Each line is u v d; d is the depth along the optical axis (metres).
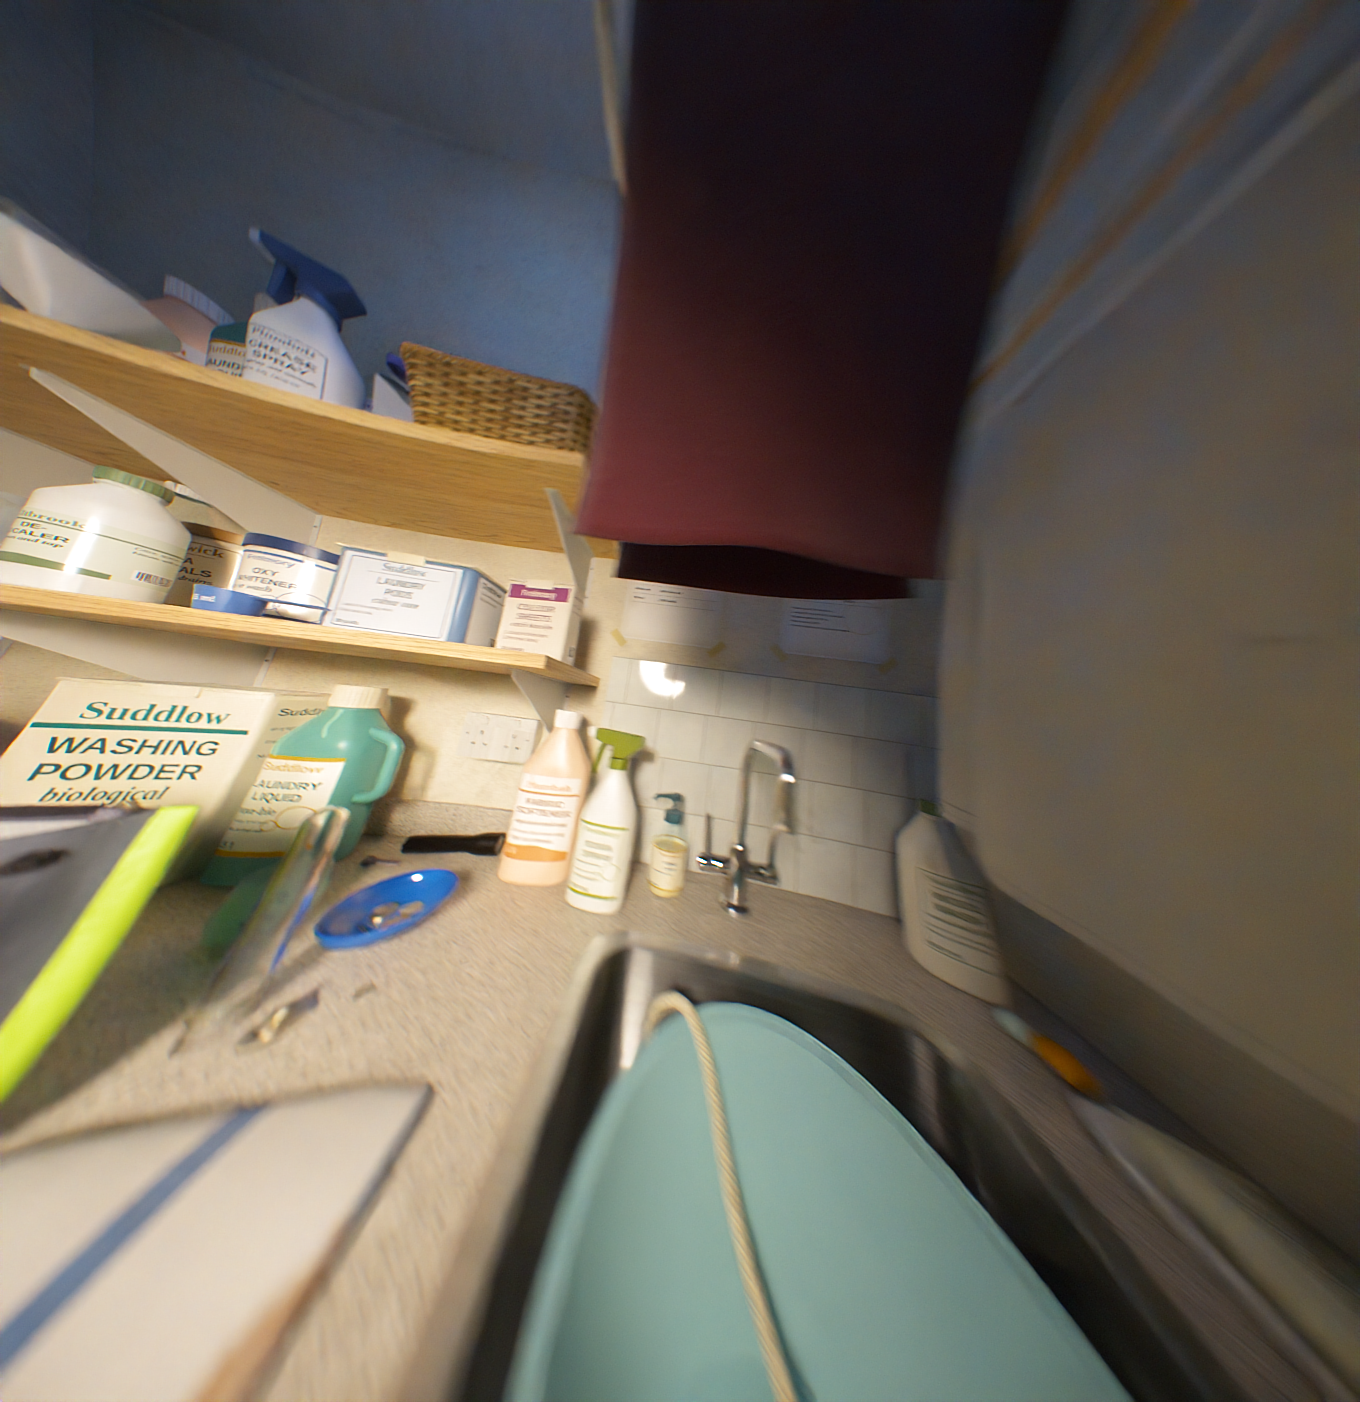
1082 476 0.341
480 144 0.811
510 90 0.757
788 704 0.601
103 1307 0.205
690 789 0.584
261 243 0.535
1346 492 0.232
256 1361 0.191
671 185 0.244
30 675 0.669
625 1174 0.272
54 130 0.787
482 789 0.607
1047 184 0.321
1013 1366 0.263
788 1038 0.339
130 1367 0.194
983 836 0.348
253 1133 0.243
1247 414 0.268
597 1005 0.352
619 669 0.626
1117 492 0.314
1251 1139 0.356
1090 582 0.315
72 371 0.498
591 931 0.396
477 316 0.769
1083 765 0.300
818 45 0.242
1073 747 0.307
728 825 0.572
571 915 0.418
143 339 0.551
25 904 0.246
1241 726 0.237
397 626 0.454
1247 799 0.234
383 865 0.497
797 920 0.480
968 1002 0.418
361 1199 0.217
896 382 0.215
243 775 0.500
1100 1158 0.320
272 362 0.497
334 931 0.373
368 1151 0.229
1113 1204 0.297
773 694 0.606
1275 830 0.228
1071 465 0.351
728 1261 0.305
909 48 0.237
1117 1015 0.407
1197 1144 0.364
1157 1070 0.390
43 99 0.786
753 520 0.199
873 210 0.227
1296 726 0.225
